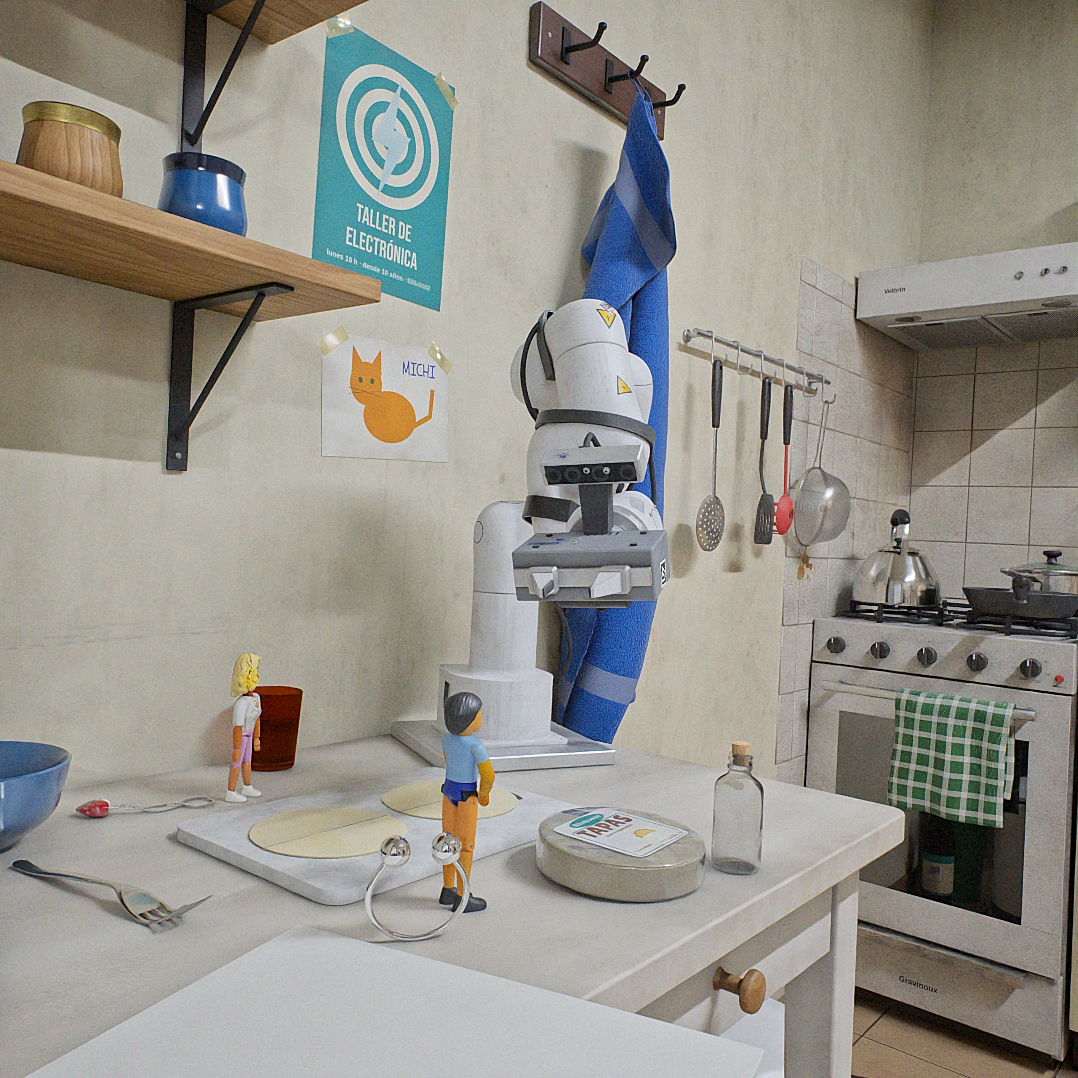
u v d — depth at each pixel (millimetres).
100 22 915
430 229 1252
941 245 2687
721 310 1859
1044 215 2528
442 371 1279
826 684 2148
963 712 1956
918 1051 1996
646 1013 681
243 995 525
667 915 676
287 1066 460
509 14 1355
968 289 2190
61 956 572
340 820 810
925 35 2674
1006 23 2605
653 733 1729
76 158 789
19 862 707
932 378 2685
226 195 888
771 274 2017
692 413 1790
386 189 1192
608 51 1503
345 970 559
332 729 1160
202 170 879
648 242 1440
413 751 1124
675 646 1777
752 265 1950
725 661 1930
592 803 946
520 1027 505
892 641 2126
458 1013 516
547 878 735
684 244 1743
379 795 897
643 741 1704
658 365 1445
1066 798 1902
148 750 979
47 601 896
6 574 867
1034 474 2516
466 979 555
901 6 2523
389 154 1193
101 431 928
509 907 675
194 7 978
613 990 573
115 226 730
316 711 1141
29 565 882
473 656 1137
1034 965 1929
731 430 1911
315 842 752
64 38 890
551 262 1449
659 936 640
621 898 694
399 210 1209
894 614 2236
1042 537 2499
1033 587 2273
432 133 1248
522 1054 480
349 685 1178
